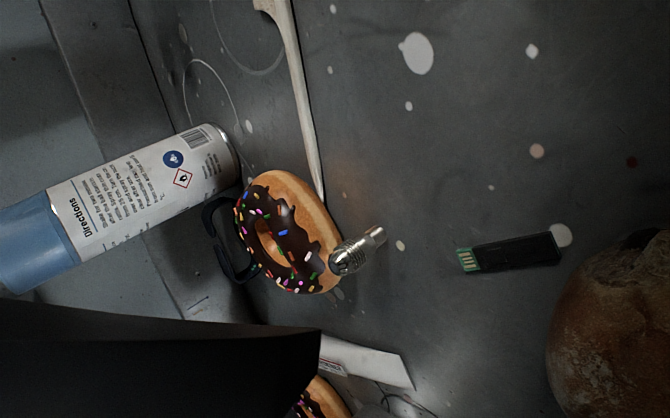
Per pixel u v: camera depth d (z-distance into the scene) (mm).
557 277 154
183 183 292
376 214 225
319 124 225
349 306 299
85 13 332
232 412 51
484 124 149
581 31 107
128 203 264
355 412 401
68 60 327
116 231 264
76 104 360
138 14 353
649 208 115
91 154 375
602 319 103
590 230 134
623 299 98
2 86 313
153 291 431
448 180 176
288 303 390
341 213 250
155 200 279
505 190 156
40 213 230
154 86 387
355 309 294
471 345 214
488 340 202
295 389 65
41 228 227
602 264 117
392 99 178
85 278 379
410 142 182
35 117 335
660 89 98
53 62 340
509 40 126
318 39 194
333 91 204
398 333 265
